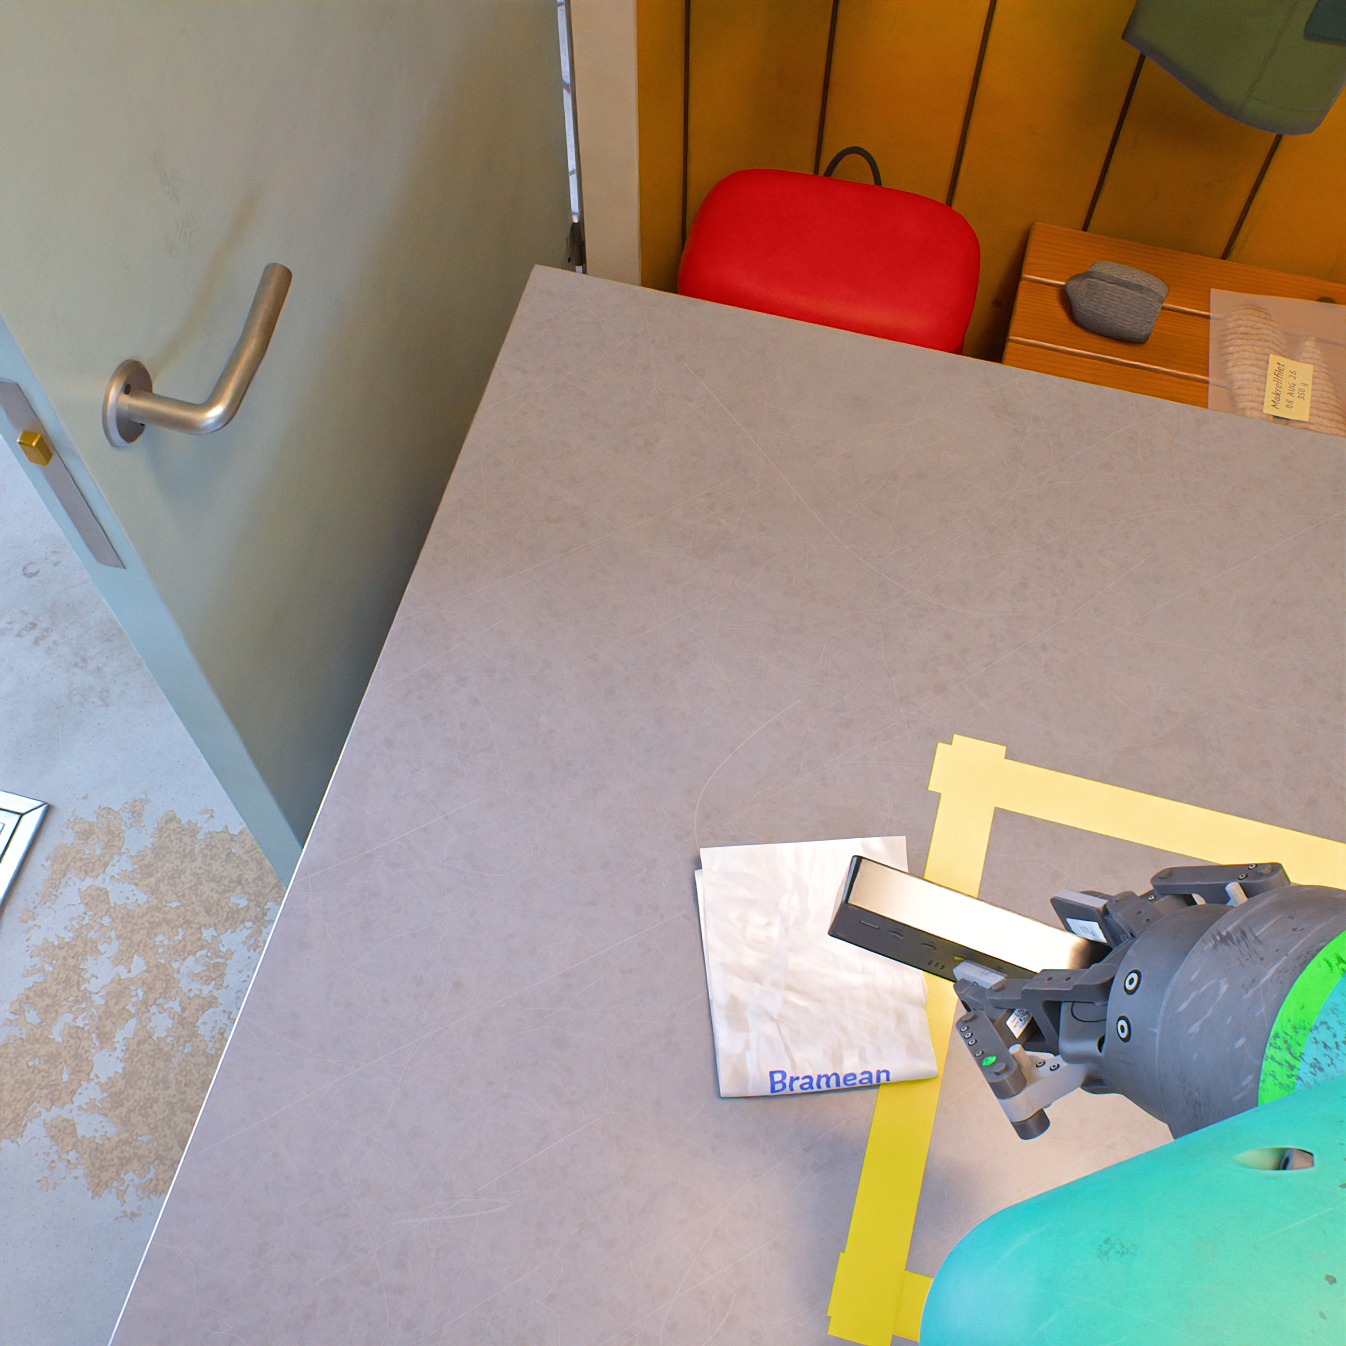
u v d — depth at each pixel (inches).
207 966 72.42
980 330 76.39
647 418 43.80
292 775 56.45
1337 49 51.30
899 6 61.74
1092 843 38.25
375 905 37.66
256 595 49.24
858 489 42.74
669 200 74.42
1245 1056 17.39
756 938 36.95
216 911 73.57
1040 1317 11.91
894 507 42.48
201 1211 34.61
